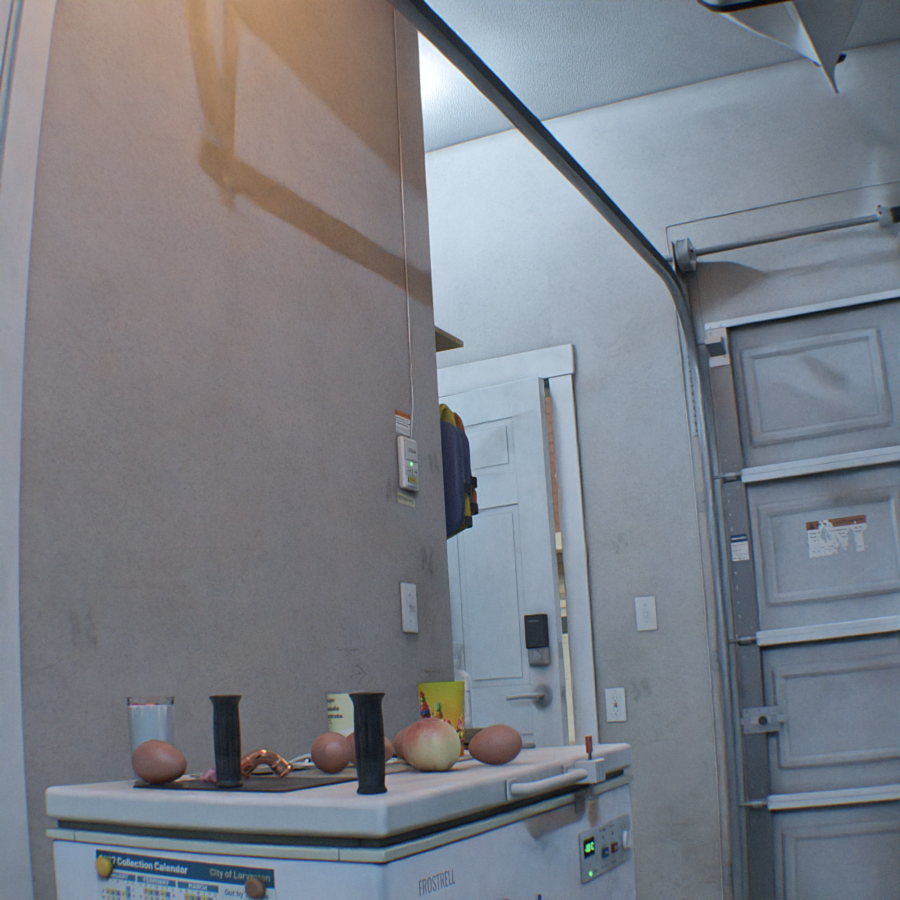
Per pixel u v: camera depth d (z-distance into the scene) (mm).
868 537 3469
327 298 2481
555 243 4163
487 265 4277
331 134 2601
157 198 1980
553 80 3968
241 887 1243
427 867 1251
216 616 1968
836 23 2995
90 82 1842
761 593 3599
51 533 1636
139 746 1419
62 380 1704
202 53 2162
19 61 1665
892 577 3412
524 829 1506
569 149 4203
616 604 3827
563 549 3930
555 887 1574
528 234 4220
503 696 3883
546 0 3458
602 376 3991
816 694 3458
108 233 1847
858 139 3697
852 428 3545
